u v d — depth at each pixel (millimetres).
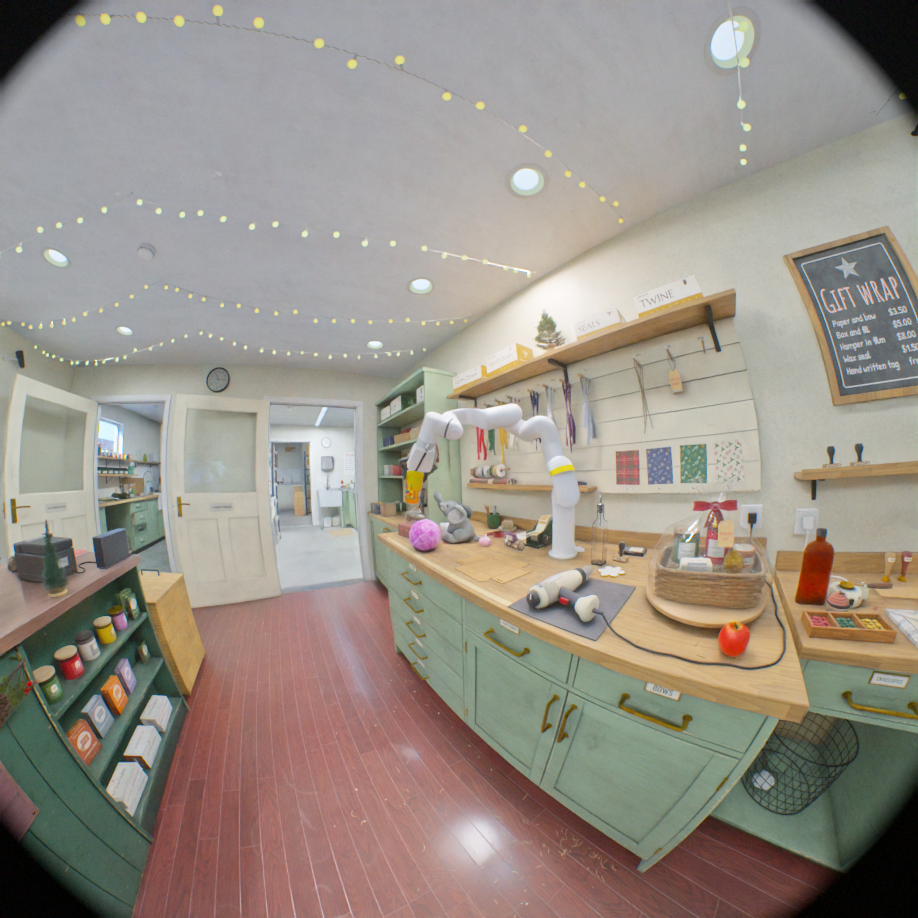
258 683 911
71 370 819
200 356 1728
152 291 769
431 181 702
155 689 432
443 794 447
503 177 673
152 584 759
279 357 2167
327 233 910
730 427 586
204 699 623
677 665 254
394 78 259
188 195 404
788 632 154
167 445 1641
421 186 725
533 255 1149
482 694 723
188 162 281
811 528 281
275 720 691
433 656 1023
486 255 1177
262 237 806
